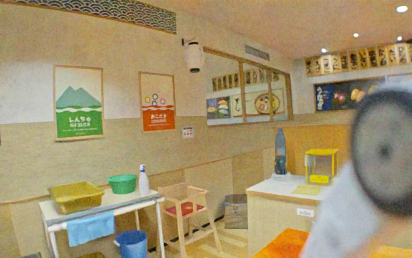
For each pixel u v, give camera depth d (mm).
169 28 2519
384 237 178
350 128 183
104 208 1439
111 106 2031
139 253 1708
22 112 1464
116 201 1547
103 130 1953
